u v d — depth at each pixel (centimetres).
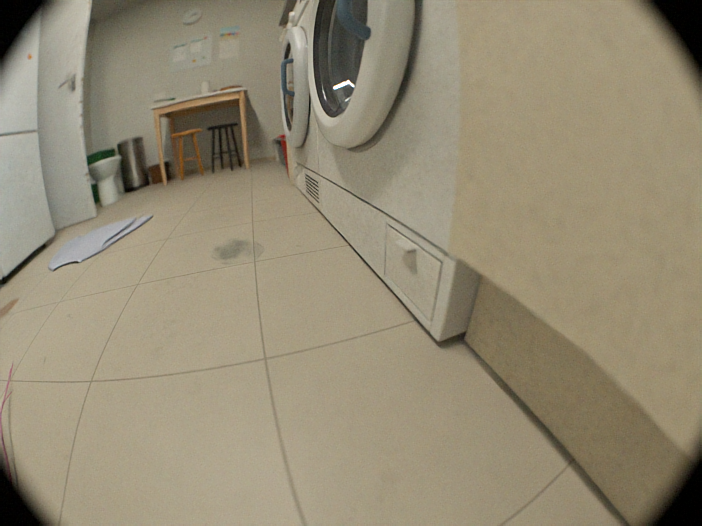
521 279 17.3
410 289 38.3
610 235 9.9
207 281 50.9
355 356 33.7
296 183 123.7
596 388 15.0
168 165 224.3
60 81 67.0
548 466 16.4
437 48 20.6
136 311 40.9
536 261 15.7
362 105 31.5
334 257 59.1
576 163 11.1
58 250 75.9
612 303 10.1
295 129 81.2
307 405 27.0
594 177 10.1
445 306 30.6
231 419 24.6
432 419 24.6
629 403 11.0
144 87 184.4
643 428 8.8
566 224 12.8
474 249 21.9
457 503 15.8
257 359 33.0
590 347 11.6
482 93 16.3
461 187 21.8
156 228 85.8
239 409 25.9
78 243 77.7
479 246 21.2
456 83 20.3
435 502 16.4
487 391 26.9
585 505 10.3
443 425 23.8
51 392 19.5
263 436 23.1
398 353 33.8
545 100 11.6
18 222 54.9
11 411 11.8
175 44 174.0
